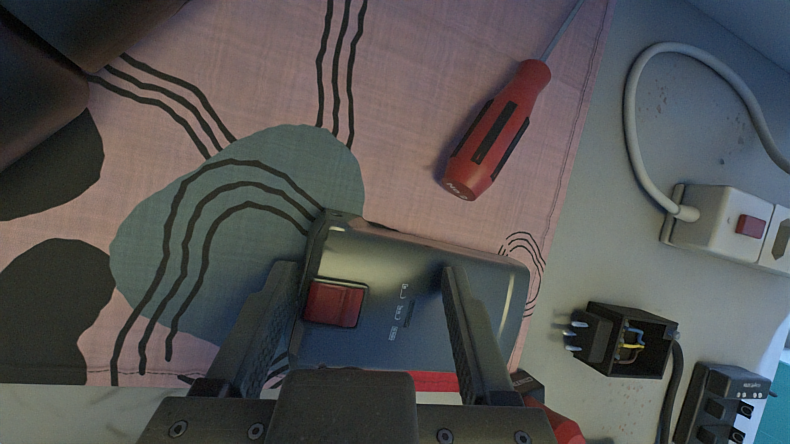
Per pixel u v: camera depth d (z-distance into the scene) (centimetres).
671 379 31.8
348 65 18.0
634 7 24.2
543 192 23.5
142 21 11.6
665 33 25.5
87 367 15.9
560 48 22.3
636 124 25.8
